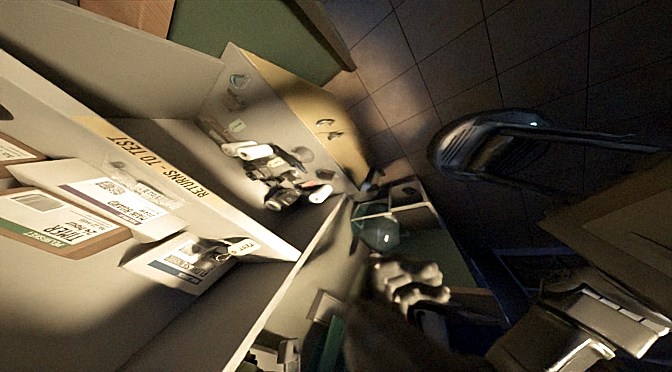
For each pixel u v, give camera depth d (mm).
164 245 291
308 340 494
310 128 453
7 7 168
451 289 618
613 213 254
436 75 780
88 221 208
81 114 162
